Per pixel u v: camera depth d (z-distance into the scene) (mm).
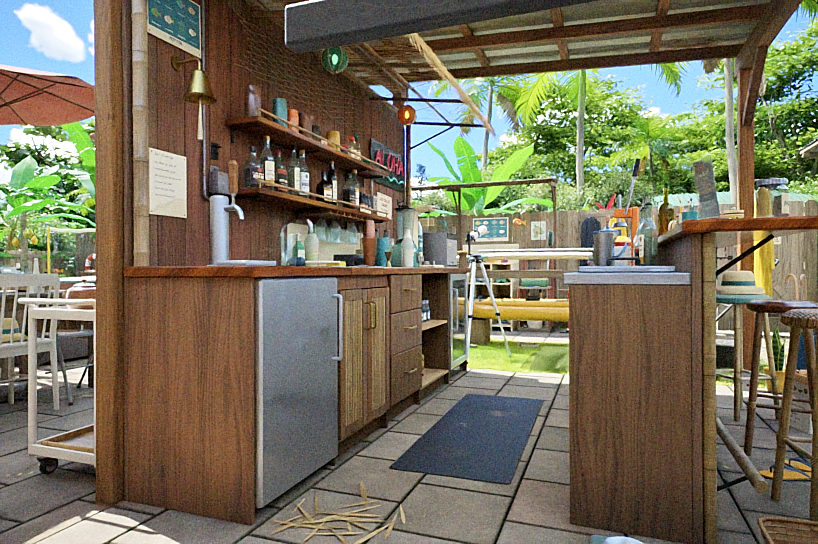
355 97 3876
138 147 2020
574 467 1828
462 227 8510
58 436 2337
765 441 2710
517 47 4310
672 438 1719
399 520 1865
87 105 4250
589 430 1810
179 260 2279
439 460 2432
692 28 3852
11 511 1959
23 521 1880
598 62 4317
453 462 2407
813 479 1774
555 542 1713
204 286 1899
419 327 3397
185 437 1931
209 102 2274
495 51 4402
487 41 3997
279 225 2972
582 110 18362
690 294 1700
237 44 2642
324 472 2309
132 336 2023
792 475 2240
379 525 1834
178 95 2278
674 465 1717
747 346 3841
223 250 2227
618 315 1776
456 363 4256
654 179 38625
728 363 4262
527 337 6891
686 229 1667
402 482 2195
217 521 1866
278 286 1938
